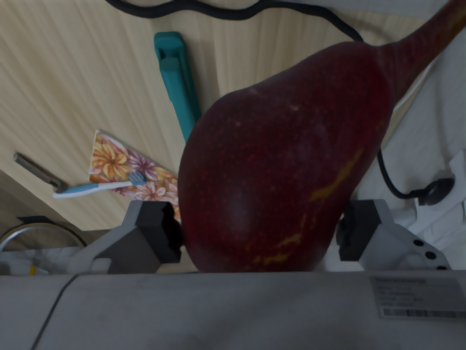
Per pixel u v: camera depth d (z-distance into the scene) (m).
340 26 0.225
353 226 0.076
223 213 0.061
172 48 0.226
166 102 0.277
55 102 0.263
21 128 0.285
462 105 0.253
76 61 0.232
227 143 0.055
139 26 0.214
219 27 0.221
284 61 0.253
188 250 0.084
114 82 0.252
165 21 0.213
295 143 0.054
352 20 0.227
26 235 1.457
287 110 0.053
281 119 0.053
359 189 0.477
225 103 0.057
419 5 0.223
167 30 0.218
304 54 0.249
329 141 0.055
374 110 0.052
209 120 0.058
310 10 0.214
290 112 0.053
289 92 0.053
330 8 0.218
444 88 0.271
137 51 0.230
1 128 0.282
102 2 0.197
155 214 0.074
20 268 1.610
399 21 0.232
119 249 0.069
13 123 0.279
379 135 0.057
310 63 0.052
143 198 0.419
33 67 0.232
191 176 0.061
